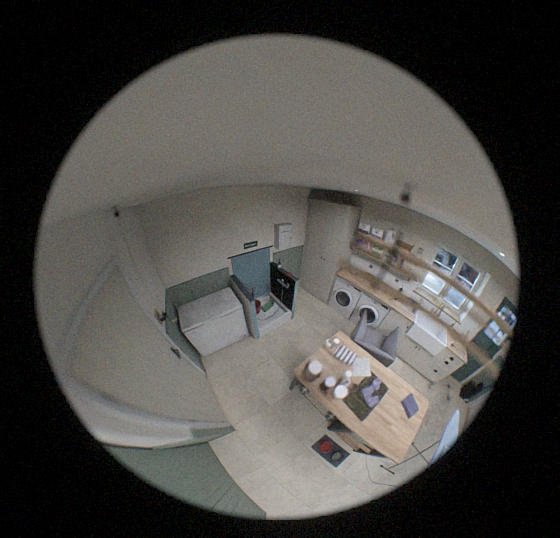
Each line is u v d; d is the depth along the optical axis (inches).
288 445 35.50
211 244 72.78
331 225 90.25
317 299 127.60
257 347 87.05
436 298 55.80
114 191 8.92
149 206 42.61
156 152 5.87
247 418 48.03
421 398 21.83
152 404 13.42
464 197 4.29
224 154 11.83
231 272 89.80
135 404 9.27
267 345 88.64
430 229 49.01
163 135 4.06
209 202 60.77
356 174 18.81
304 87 2.14
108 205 13.53
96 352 7.34
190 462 12.86
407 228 62.63
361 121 3.77
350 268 19.30
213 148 9.26
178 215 54.18
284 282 98.43
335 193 98.20
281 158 15.45
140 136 2.84
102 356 8.30
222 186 60.26
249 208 75.91
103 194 7.20
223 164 16.61
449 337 38.43
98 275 13.12
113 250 20.07
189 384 37.75
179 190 39.32
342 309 107.28
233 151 11.25
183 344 56.86
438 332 50.12
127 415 5.76
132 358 16.33
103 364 7.69
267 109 4.07
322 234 100.10
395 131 3.24
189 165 12.99
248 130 6.65
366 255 88.14
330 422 44.32
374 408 26.83
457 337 6.39
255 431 42.00
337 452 27.93
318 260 112.69
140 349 21.06
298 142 9.17
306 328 100.66
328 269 106.87
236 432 40.36
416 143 3.13
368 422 23.17
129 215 30.78
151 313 36.43
